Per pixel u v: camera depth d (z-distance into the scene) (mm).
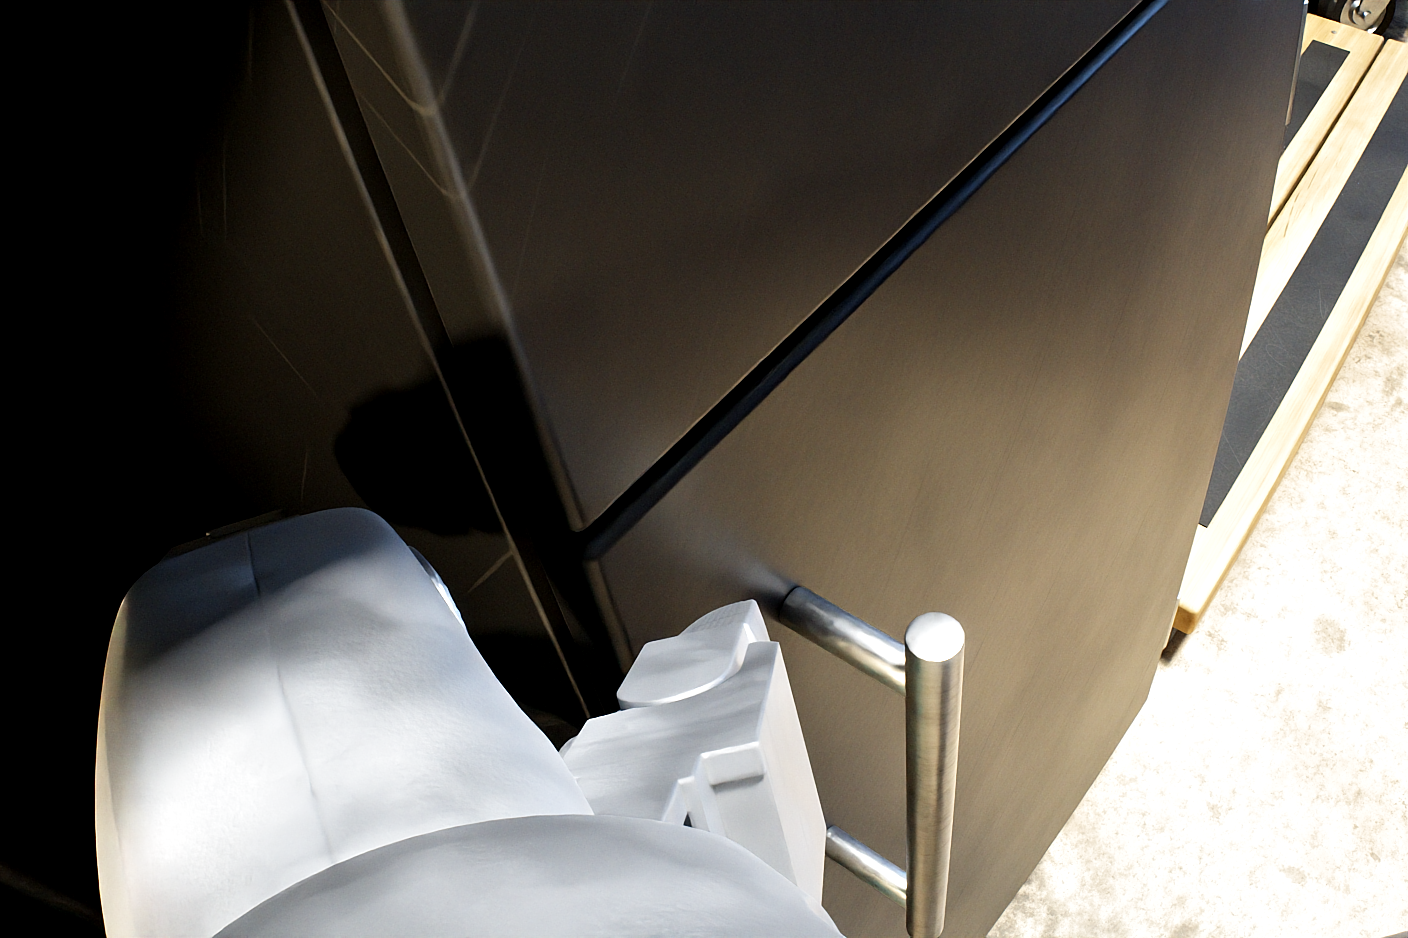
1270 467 927
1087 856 826
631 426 186
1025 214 271
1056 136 267
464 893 52
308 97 144
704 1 157
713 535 220
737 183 181
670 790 105
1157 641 717
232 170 182
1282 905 766
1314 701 869
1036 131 257
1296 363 997
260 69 149
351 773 78
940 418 280
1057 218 287
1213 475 931
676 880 54
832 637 248
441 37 127
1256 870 788
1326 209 1134
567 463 178
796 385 221
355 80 137
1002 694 446
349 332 193
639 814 101
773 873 61
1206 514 907
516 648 256
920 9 199
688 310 185
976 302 269
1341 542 963
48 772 805
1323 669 886
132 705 86
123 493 770
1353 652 890
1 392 667
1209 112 357
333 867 59
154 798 78
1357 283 1054
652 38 153
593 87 148
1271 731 861
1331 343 1007
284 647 90
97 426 609
